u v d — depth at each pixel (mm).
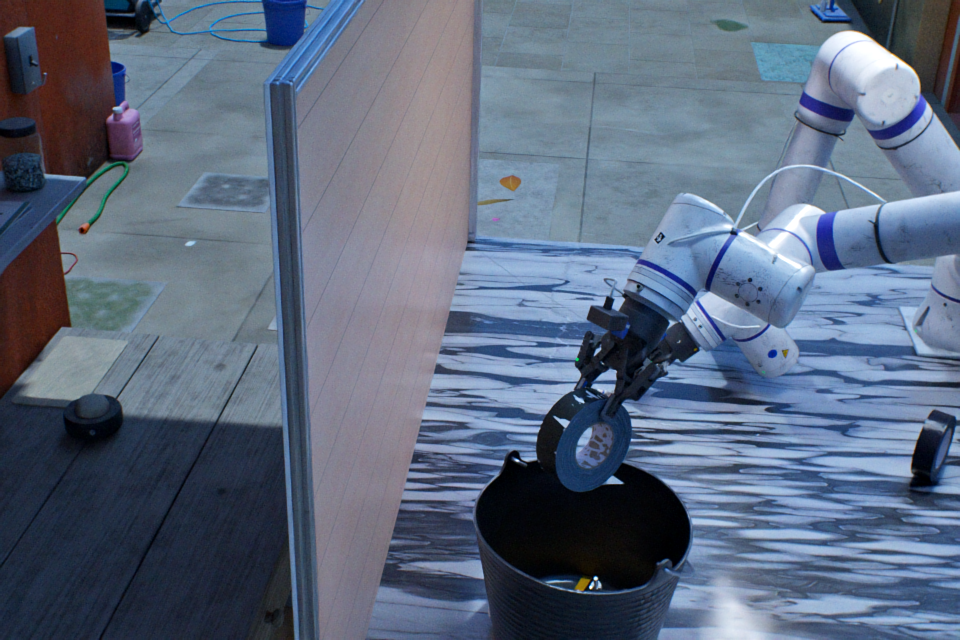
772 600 2041
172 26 7918
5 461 2295
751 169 5975
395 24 1808
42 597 1974
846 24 8347
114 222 5264
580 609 1734
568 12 8451
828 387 2636
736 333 2516
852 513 2252
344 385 1602
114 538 2107
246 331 4466
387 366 1969
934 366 2724
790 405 2569
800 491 2307
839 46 2374
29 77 2442
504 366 2680
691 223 1771
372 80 1649
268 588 2023
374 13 1629
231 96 6740
